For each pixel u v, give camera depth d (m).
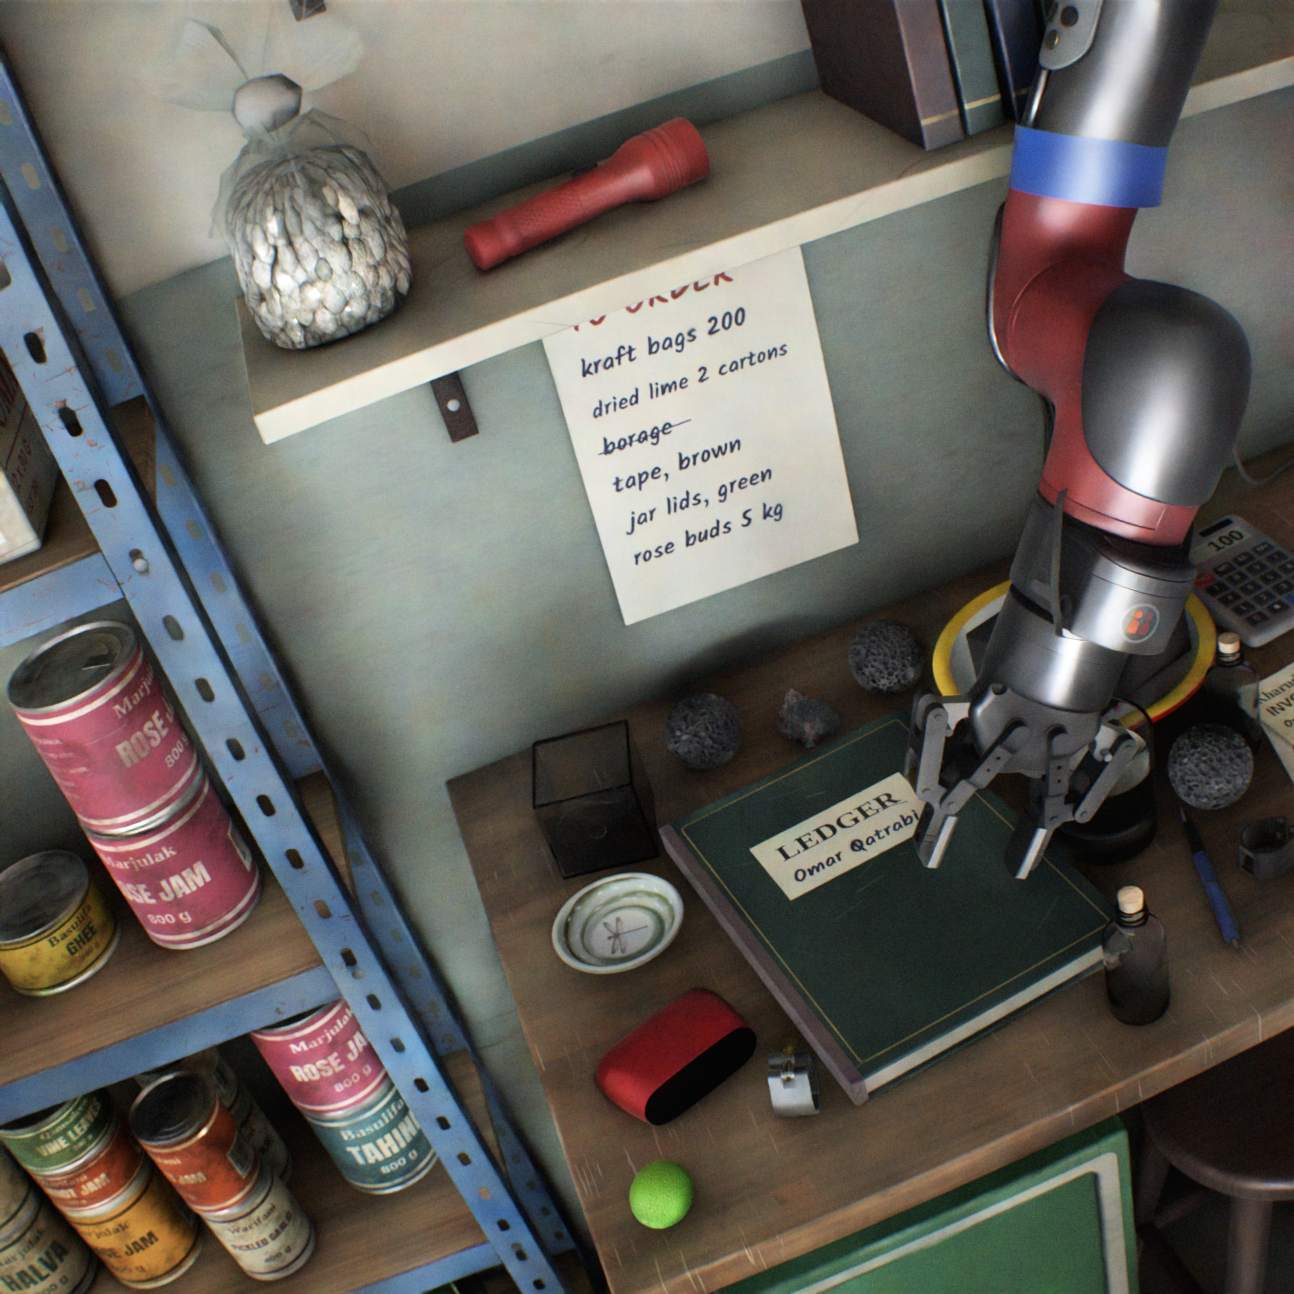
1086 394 0.792
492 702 1.339
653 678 1.371
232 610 1.223
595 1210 0.957
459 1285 1.457
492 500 1.246
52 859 1.210
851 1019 0.998
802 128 1.070
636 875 1.164
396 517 1.231
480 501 1.244
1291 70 0.971
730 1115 0.991
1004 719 0.873
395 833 1.378
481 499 1.243
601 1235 0.941
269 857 1.060
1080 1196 1.198
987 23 0.950
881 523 1.356
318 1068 1.288
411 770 1.351
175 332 1.109
